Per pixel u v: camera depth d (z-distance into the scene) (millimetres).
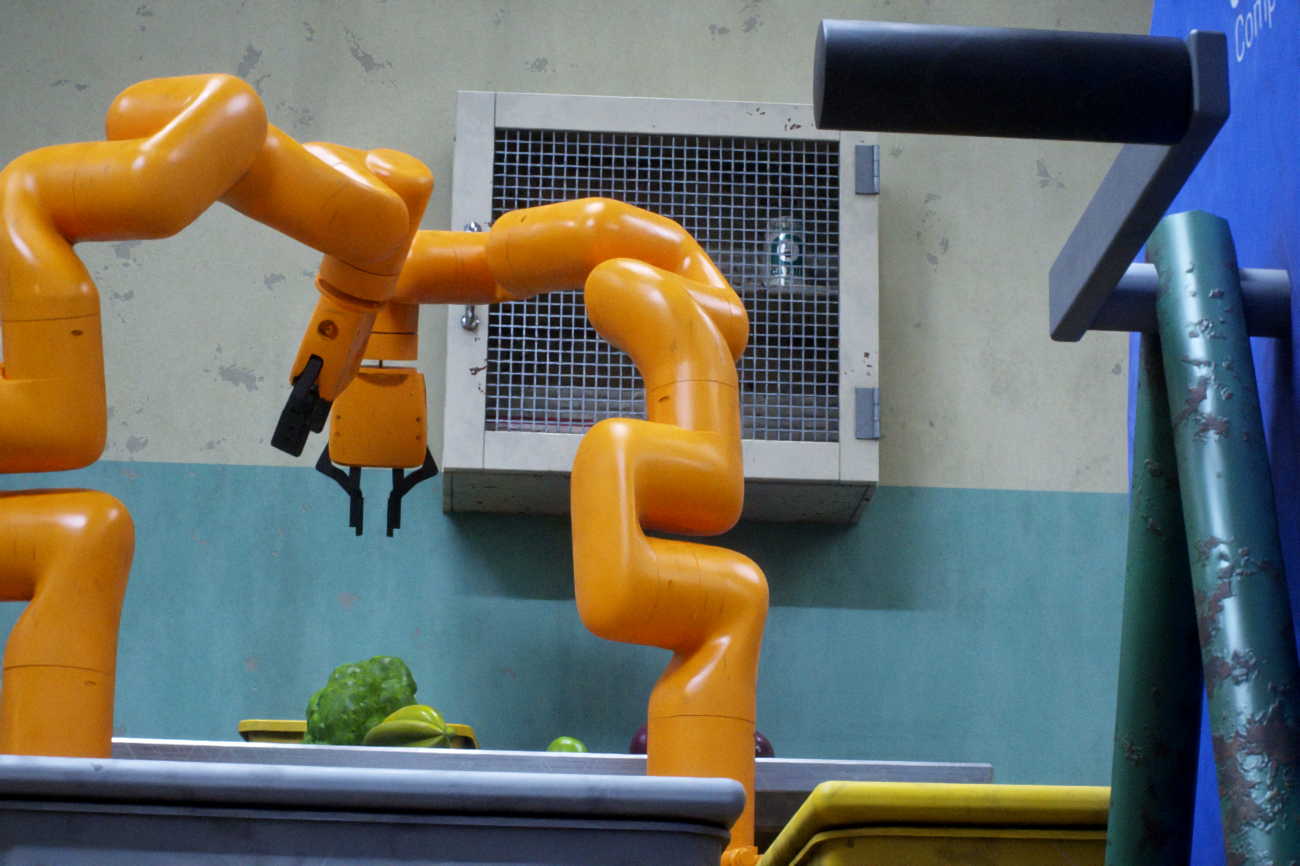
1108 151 3963
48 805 1372
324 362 3044
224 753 2987
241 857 1375
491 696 3754
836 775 3012
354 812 1379
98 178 2608
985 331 3896
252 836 1377
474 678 3758
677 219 3905
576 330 3863
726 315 2965
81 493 2633
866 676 3783
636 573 2731
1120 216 864
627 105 3722
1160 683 976
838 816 1388
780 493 3680
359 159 2989
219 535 3785
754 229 3699
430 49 3950
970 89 776
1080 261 921
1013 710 3782
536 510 3788
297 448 3096
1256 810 832
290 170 2833
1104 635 3810
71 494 2631
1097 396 3883
